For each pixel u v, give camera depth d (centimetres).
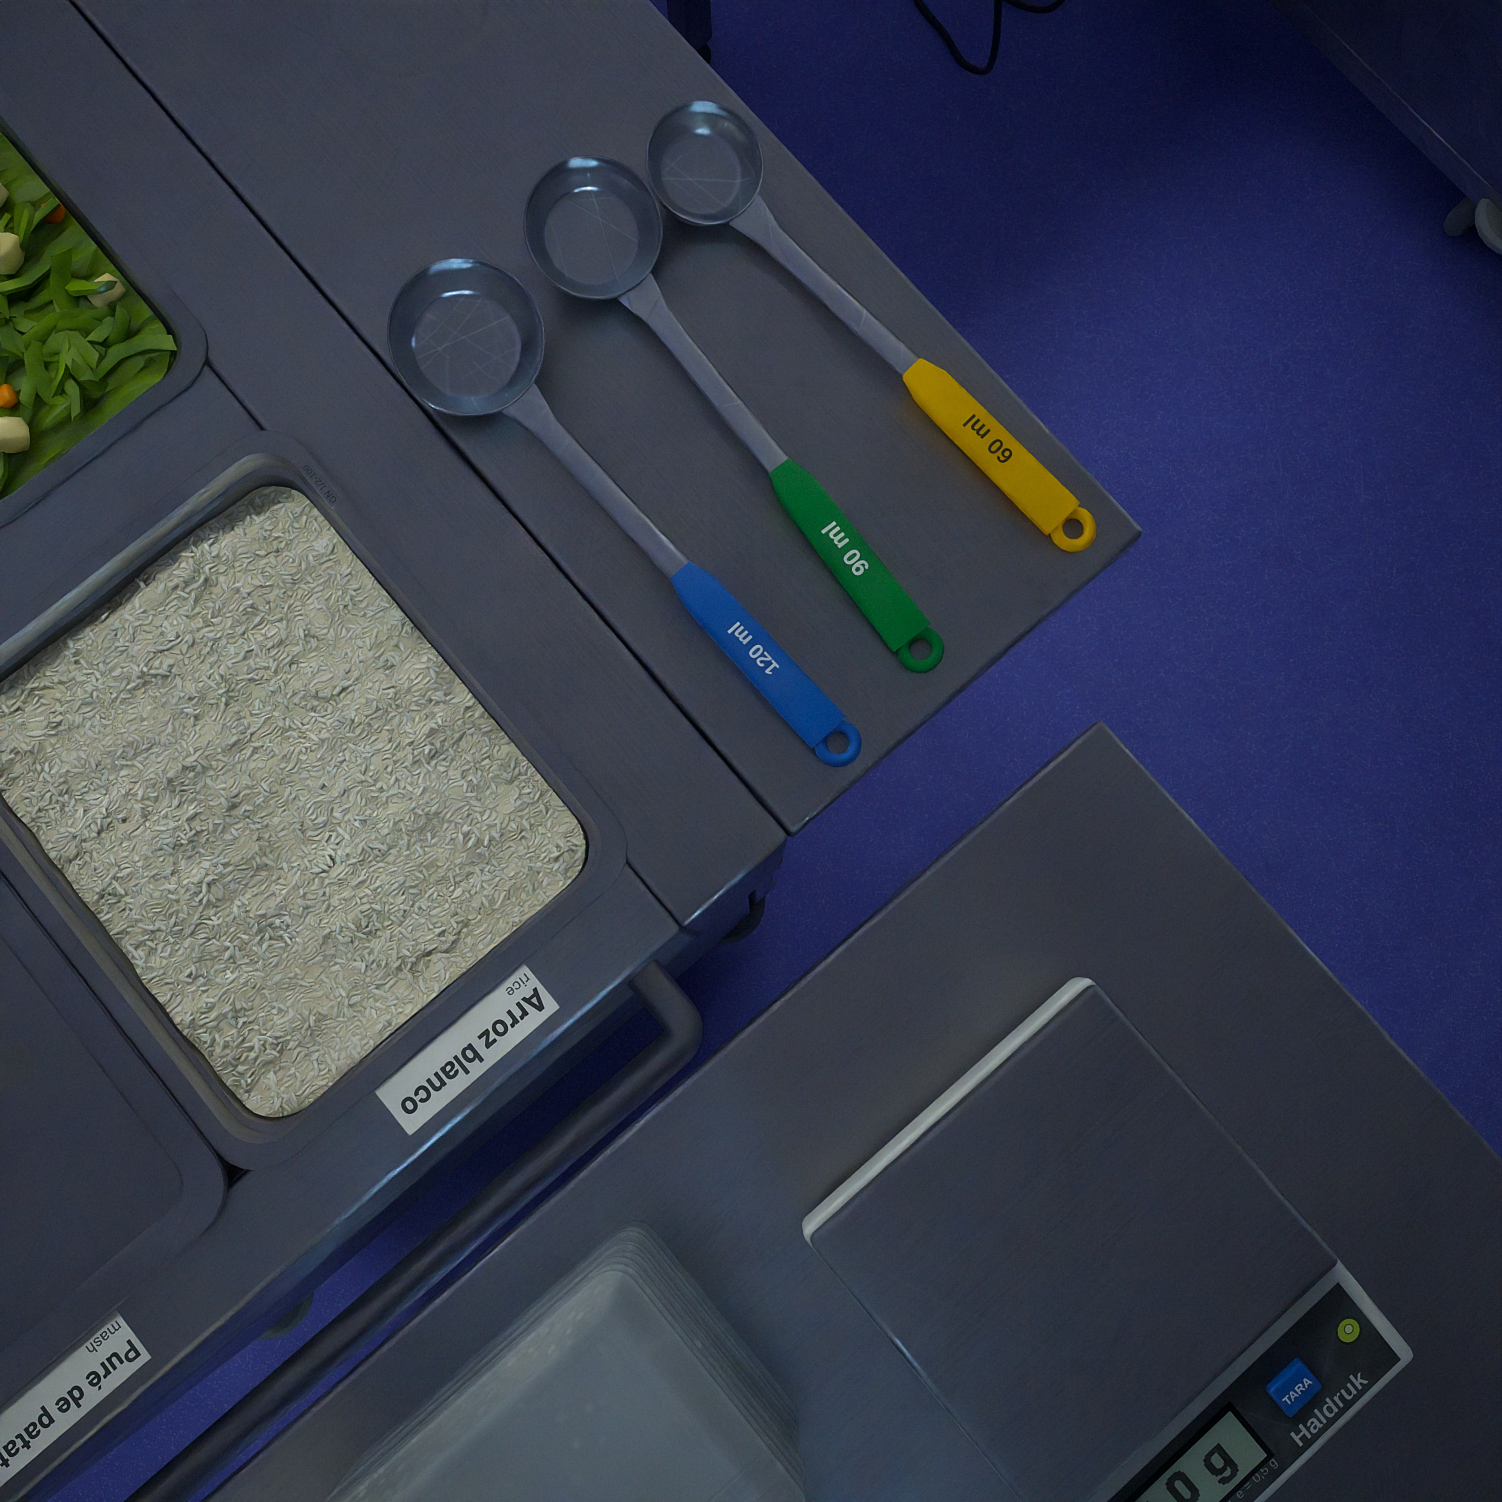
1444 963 160.9
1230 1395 65.6
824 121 178.0
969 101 178.3
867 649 75.1
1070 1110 65.9
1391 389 172.0
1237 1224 65.0
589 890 72.8
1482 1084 158.8
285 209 79.3
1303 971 72.3
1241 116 177.8
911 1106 71.3
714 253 78.8
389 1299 74.7
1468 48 144.7
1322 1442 66.5
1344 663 166.5
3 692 76.4
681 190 78.5
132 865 74.6
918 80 178.8
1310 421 171.3
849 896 162.4
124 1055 71.4
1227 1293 64.6
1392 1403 69.0
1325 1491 68.3
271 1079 73.4
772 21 180.2
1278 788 164.2
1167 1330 64.3
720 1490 68.4
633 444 77.0
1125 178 176.5
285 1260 70.3
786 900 162.4
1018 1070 66.2
